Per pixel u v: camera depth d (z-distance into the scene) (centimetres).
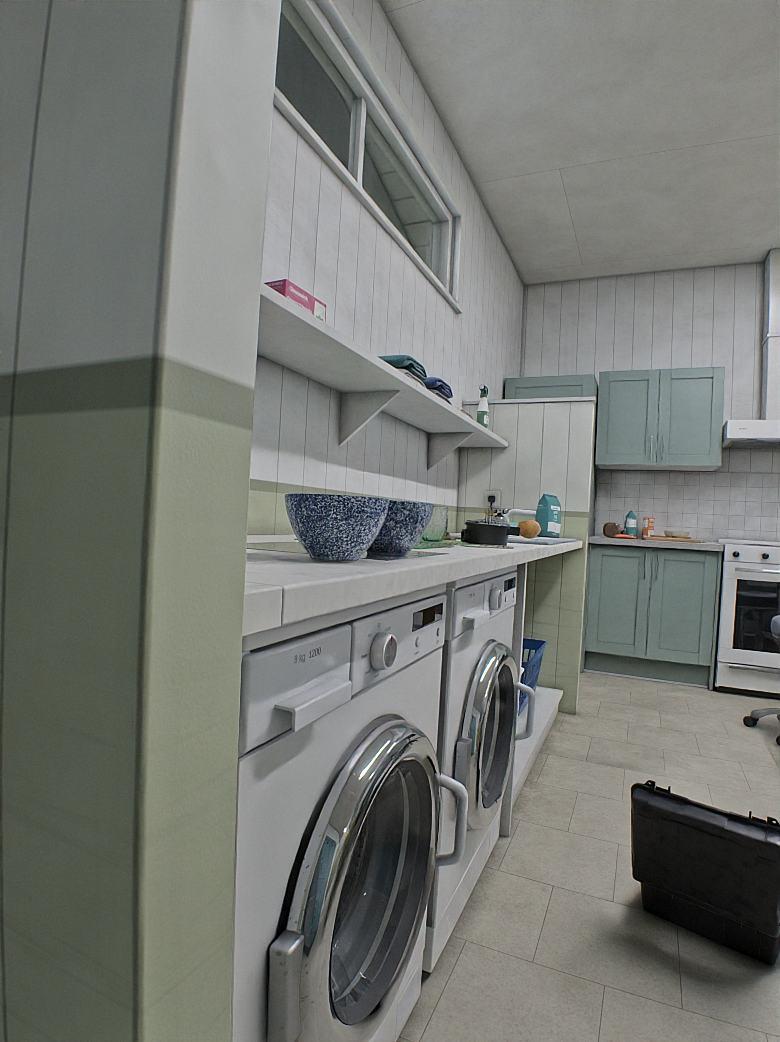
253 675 54.1
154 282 32.6
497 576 148.2
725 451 391.8
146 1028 33.0
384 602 81.6
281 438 162.2
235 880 53.4
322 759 67.8
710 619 343.8
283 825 60.7
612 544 364.8
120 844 33.2
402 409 215.6
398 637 86.5
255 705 54.6
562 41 214.2
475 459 313.1
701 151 273.3
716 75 223.8
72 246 35.8
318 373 166.9
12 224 38.6
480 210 332.1
